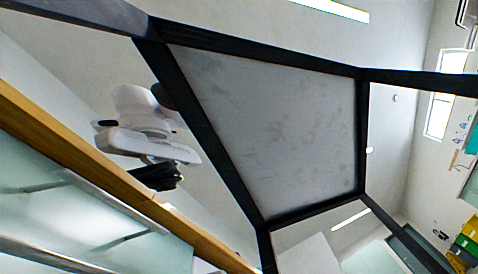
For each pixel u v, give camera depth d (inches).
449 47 87.65
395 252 158.89
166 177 18.28
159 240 13.50
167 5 39.65
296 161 16.30
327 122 16.27
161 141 19.67
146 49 7.65
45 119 9.07
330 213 119.73
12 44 31.12
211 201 67.06
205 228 60.50
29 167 8.50
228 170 12.23
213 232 64.11
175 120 21.39
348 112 17.19
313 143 16.47
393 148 127.95
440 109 110.12
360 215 145.32
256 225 16.11
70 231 8.80
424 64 102.70
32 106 8.80
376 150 116.28
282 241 103.67
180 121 21.64
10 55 30.02
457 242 120.66
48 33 33.18
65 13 3.06
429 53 97.45
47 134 9.12
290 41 57.24
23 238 7.29
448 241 148.13
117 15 4.78
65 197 9.27
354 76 14.68
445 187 129.98
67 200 9.29
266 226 16.97
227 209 72.64
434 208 151.09
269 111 12.73
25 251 6.15
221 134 11.61
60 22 33.36
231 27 47.50
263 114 12.58
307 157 16.85
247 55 9.82
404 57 90.91
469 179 85.94
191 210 57.82
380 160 125.24
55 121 9.47
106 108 41.51
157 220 14.06
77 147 9.92
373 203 23.19
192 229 16.12
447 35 86.13
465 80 8.50
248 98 11.54
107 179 11.24
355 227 153.82
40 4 2.66
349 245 162.09
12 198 7.52
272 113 12.92
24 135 8.74
